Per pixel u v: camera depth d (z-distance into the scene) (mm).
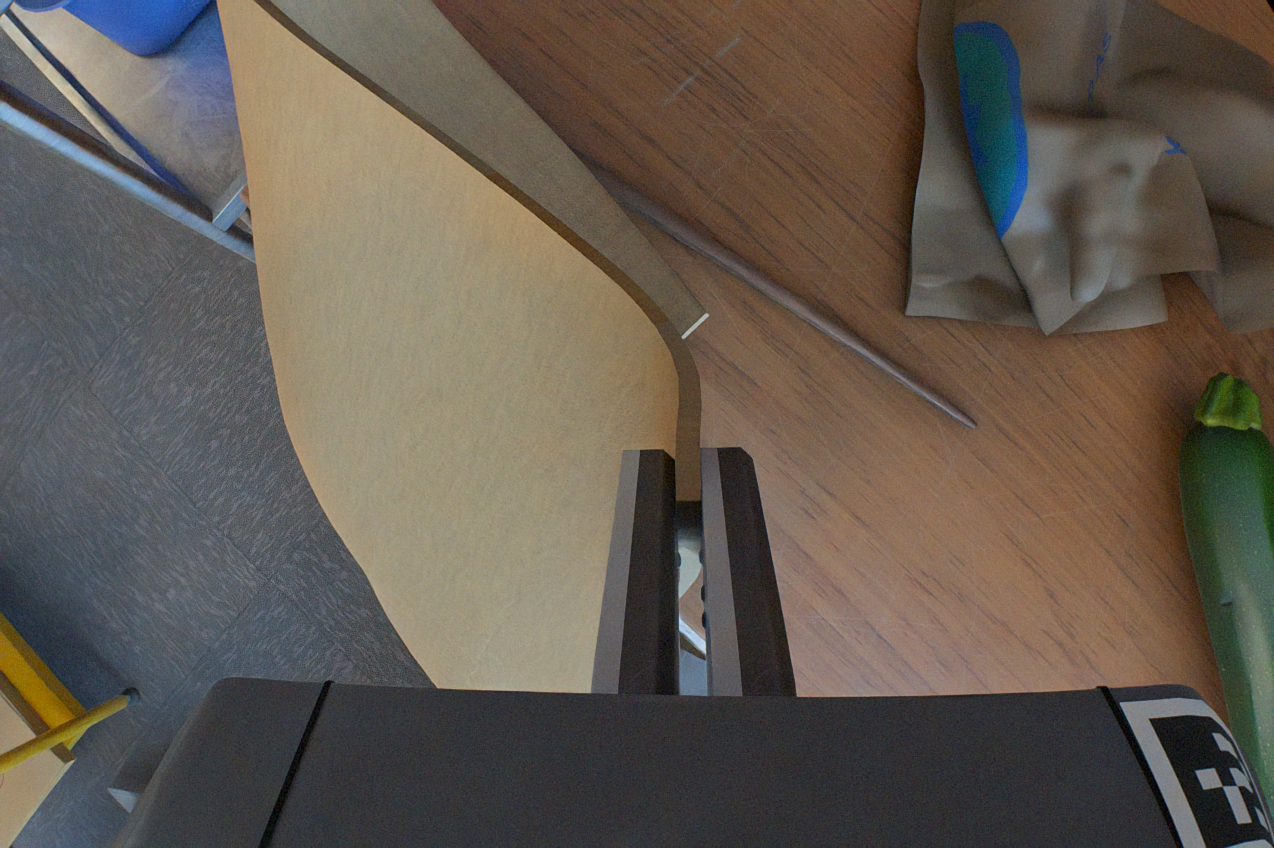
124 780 70
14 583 1163
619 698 60
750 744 55
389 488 204
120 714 1154
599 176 239
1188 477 222
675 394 118
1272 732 201
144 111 641
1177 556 239
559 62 247
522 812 52
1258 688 205
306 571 1151
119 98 642
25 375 1170
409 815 53
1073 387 241
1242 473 205
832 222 244
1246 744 212
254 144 173
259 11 147
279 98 155
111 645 1157
